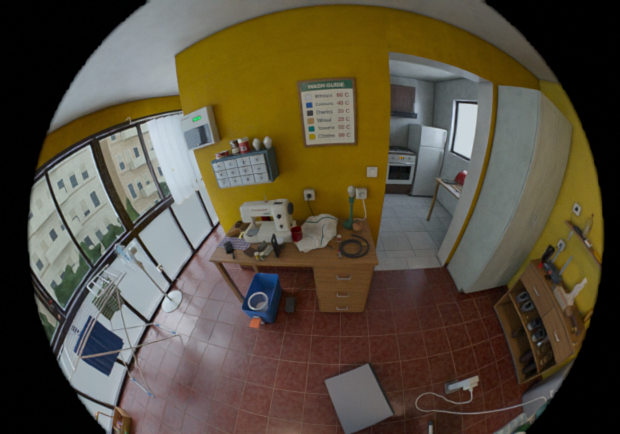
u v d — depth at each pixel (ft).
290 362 4.012
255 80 2.904
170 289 6.133
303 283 6.197
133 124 3.677
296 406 3.034
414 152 9.411
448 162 8.400
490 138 2.884
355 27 1.981
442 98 7.183
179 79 2.628
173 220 6.698
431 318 4.470
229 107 3.295
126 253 3.825
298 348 4.334
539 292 2.023
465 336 3.672
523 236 2.904
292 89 3.049
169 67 2.566
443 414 2.138
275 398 3.199
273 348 4.352
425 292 5.257
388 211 9.557
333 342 4.405
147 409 1.969
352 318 4.946
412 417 2.369
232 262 3.858
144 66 1.717
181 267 7.039
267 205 3.828
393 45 2.136
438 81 6.830
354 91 2.951
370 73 2.671
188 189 7.201
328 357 4.068
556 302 1.321
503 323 3.267
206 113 3.130
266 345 4.427
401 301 5.161
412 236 7.654
